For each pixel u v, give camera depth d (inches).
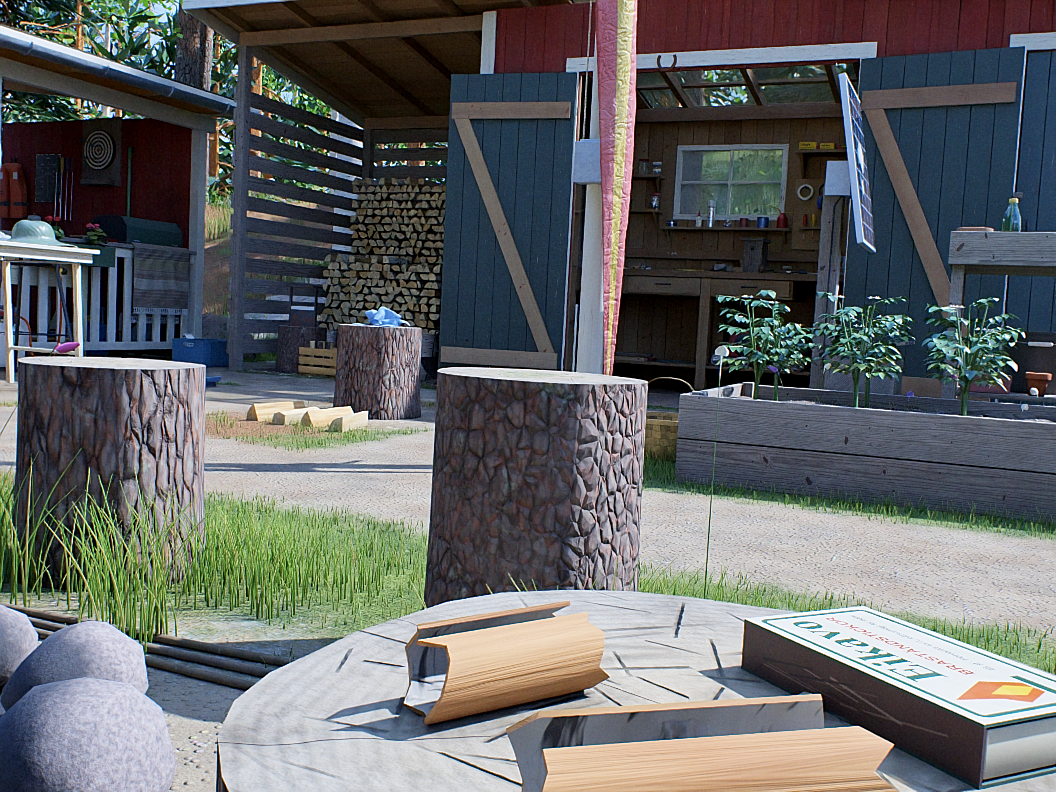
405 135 352.47
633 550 56.95
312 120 328.70
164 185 345.63
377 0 270.26
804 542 98.48
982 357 126.46
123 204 352.97
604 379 58.11
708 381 315.65
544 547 53.40
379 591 73.84
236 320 298.98
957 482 119.10
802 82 290.70
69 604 65.50
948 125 217.23
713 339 314.46
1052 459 115.13
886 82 223.11
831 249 170.36
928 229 219.24
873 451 122.56
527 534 53.52
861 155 170.79
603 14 131.00
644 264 321.82
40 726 35.46
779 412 126.66
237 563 71.13
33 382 70.22
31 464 64.52
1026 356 161.54
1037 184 214.58
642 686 15.18
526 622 14.26
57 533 70.26
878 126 223.52
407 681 14.89
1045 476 115.49
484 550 54.57
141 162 349.02
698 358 291.89
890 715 13.50
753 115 304.05
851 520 111.27
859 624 16.14
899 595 80.27
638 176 315.06
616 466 54.93
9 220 374.26
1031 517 115.33
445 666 14.26
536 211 256.07
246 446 144.26
